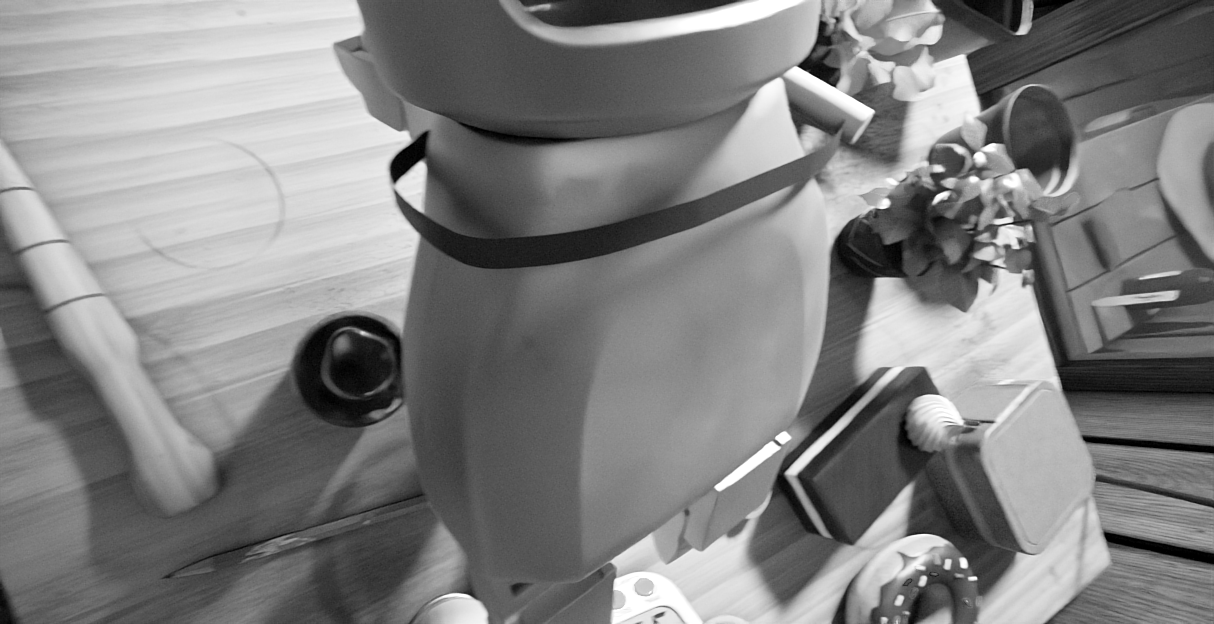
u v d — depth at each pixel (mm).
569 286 81
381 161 332
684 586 386
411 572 324
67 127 279
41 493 267
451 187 85
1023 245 364
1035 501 446
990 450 431
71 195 278
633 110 67
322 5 325
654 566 379
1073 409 961
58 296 258
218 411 294
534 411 88
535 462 93
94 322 262
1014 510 437
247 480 297
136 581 278
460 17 63
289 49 318
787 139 96
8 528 262
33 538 265
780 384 125
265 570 298
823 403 440
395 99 133
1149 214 1234
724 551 400
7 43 273
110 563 274
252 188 307
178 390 289
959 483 453
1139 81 2094
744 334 107
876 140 479
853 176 467
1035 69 924
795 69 109
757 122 88
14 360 266
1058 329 1043
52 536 267
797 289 112
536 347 83
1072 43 874
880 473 401
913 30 384
